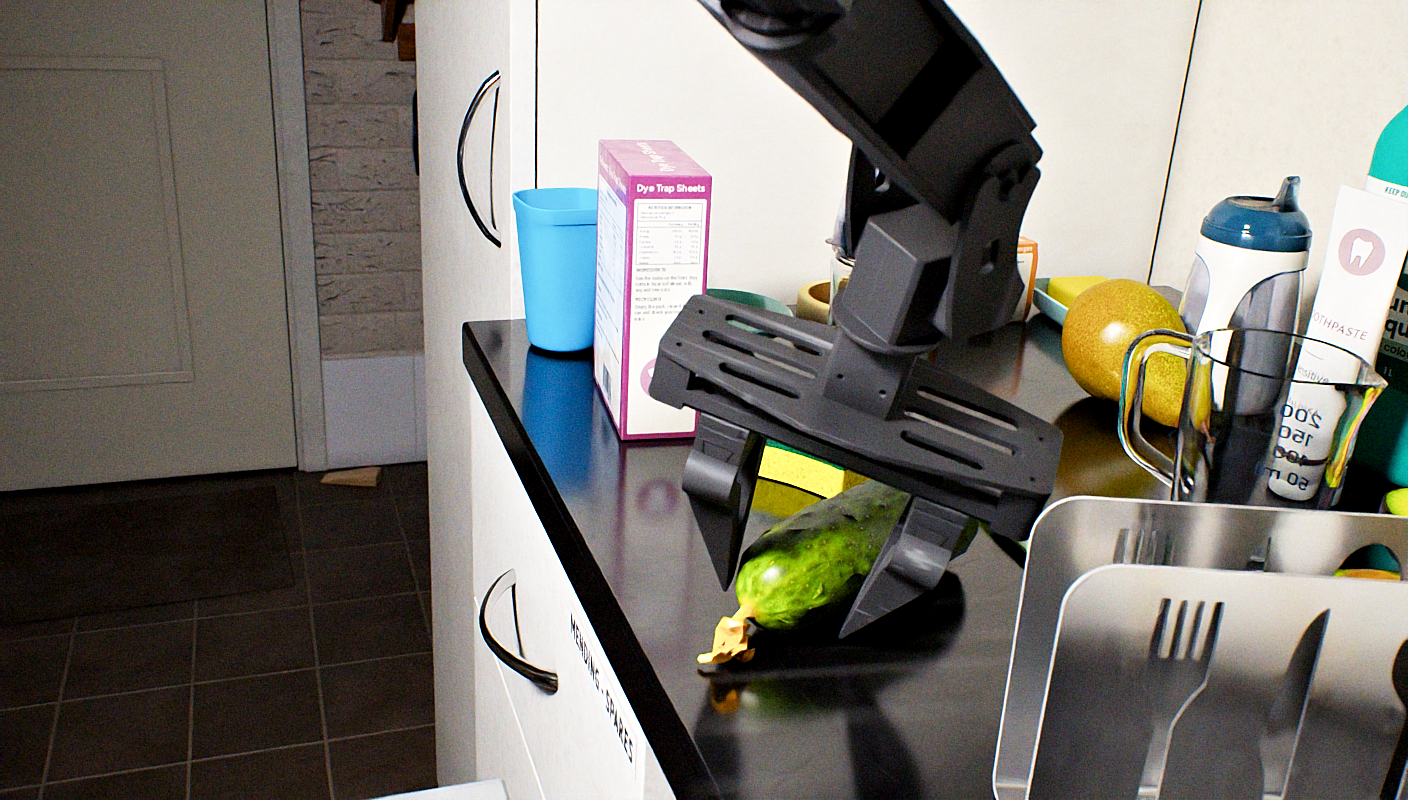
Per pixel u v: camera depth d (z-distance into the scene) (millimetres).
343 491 2673
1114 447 749
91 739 1867
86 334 2511
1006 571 599
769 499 658
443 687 1521
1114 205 1080
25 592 2228
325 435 2733
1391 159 695
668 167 687
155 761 1829
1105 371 782
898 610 560
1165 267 1106
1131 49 1031
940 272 420
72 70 2338
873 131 346
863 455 462
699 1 356
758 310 494
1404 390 702
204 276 2546
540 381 799
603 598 564
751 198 966
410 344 2735
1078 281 979
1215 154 1039
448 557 1386
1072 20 1003
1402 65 865
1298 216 779
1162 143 1074
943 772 456
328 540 2471
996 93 364
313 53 2461
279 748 1873
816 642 532
